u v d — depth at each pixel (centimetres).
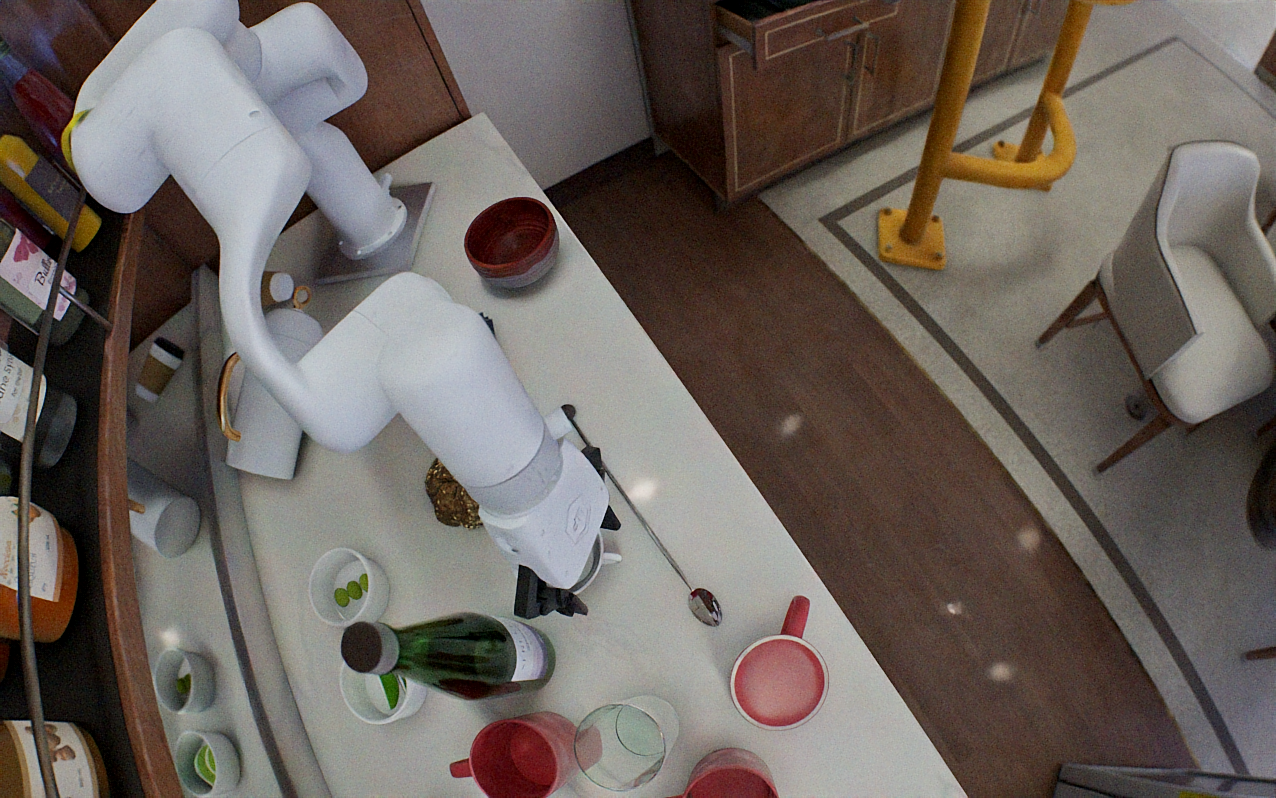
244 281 30.1
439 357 30.5
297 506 66.3
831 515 144.7
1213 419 131.2
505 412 34.5
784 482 150.9
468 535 61.5
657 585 56.1
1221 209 96.2
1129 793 71.0
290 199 33.2
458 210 85.4
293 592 61.0
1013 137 196.4
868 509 143.6
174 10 29.9
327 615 55.5
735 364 169.1
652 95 185.3
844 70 158.4
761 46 117.6
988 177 141.6
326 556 58.0
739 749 46.7
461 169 90.2
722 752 45.5
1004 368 154.1
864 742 45.6
